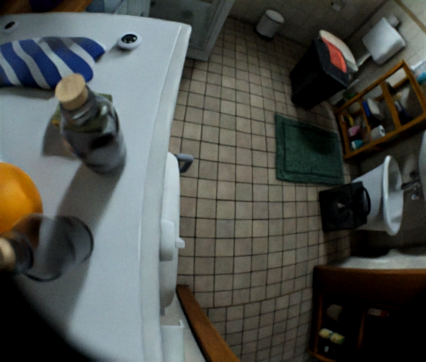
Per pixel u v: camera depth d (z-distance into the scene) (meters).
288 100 1.522
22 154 0.114
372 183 1.126
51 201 0.114
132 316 0.099
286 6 1.598
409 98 1.093
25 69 0.130
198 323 0.398
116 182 0.145
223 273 0.859
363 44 1.598
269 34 1.738
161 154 0.173
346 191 1.048
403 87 1.152
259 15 1.742
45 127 0.133
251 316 0.774
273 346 0.690
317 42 1.285
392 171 1.159
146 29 0.222
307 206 1.197
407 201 0.986
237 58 1.516
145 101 0.183
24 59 0.133
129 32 0.211
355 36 1.703
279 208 1.122
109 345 0.075
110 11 0.476
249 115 1.318
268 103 1.426
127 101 0.177
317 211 1.207
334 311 0.740
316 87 1.296
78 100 0.067
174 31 0.236
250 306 0.804
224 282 0.836
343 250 1.150
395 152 1.200
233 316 0.750
